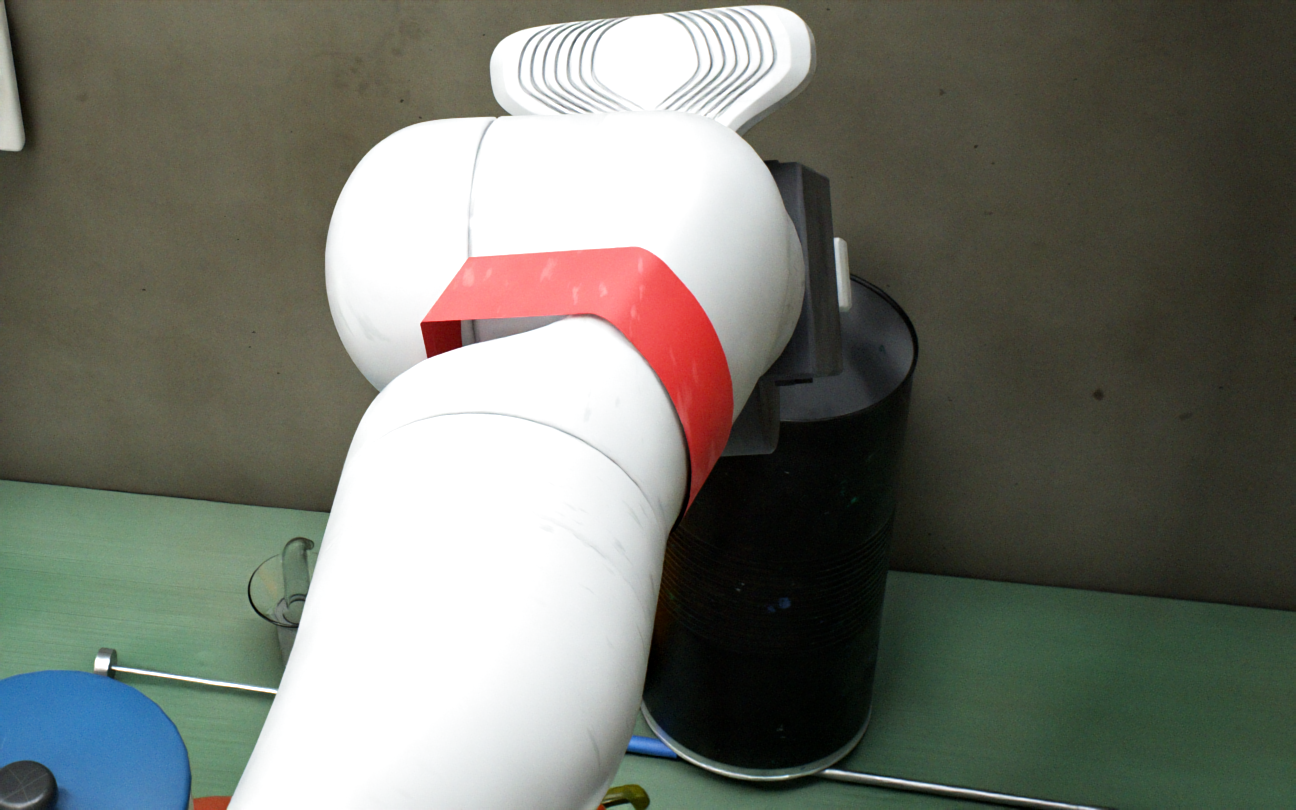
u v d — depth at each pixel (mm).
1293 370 1275
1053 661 1354
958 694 1343
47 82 1292
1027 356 1297
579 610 595
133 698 1133
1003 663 1354
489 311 667
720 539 1230
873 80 1212
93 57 1278
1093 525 1358
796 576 1232
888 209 1256
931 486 1360
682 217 673
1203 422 1304
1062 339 1287
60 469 1457
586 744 587
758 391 904
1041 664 1353
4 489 1460
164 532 1435
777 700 1274
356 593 597
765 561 1229
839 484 1206
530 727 576
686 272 668
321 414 1399
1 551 1432
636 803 1243
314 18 1242
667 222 671
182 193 1321
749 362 695
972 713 1335
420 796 557
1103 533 1360
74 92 1293
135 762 1107
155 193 1324
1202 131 1200
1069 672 1349
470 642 579
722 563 1237
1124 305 1268
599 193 687
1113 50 1182
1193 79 1184
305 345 1370
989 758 1317
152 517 1442
